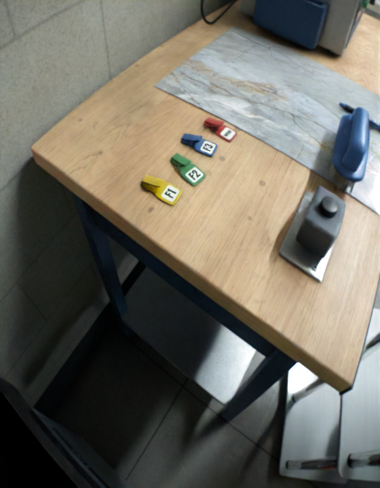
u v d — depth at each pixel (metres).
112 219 0.450
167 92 0.583
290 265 0.393
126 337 1.216
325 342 0.340
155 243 0.407
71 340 0.986
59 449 0.479
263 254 0.400
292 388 1.071
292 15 0.663
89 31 0.529
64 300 0.857
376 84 0.668
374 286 0.378
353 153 0.408
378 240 0.418
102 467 0.802
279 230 0.421
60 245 0.743
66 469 0.456
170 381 1.134
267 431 1.042
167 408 1.083
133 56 0.675
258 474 0.965
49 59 0.482
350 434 0.591
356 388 0.643
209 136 0.516
